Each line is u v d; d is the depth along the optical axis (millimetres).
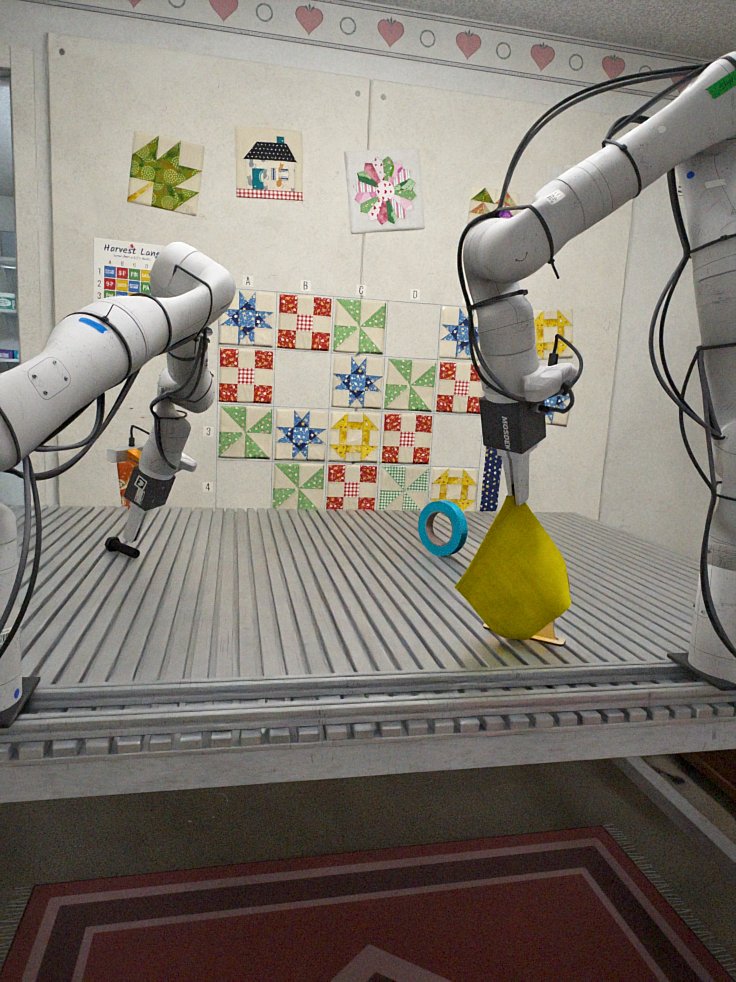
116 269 1875
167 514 1778
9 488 3692
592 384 2208
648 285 2216
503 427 838
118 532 1538
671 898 1550
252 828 1727
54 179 1809
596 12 1902
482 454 2177
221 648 883
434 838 1724
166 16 1817
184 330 852
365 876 1569
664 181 2165
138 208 1860
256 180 1904
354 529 1698
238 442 2020
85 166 1818
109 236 1858
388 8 1919
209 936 1375
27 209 1821
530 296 2117
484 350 800
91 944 1341
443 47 1965
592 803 1910
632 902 1529
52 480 1966
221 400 1989
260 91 1868
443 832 1749
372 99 1928
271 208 1926
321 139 1920
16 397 604
